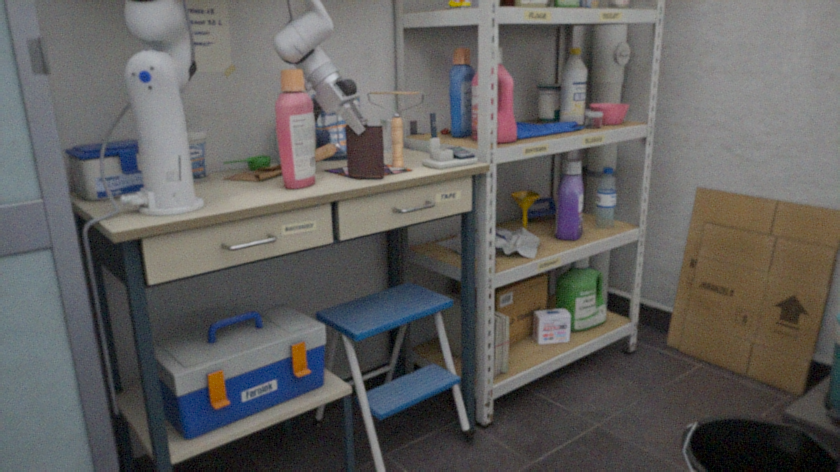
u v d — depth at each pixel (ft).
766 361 7.400
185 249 4.272
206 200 4.657
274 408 5.187
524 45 7.765
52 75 4.824
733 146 7.588
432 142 5.719
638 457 6.184
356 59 6.389
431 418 6.901
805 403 6.412
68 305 3.882
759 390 7.291
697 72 7.749
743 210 7.581
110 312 5.454
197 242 4.312
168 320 5.780
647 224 8.689
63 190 3.732
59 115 4.909
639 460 6.140
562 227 7.243
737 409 6.934
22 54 3.469
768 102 7.190
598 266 8.924
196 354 4.866
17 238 3.641
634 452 6.260
